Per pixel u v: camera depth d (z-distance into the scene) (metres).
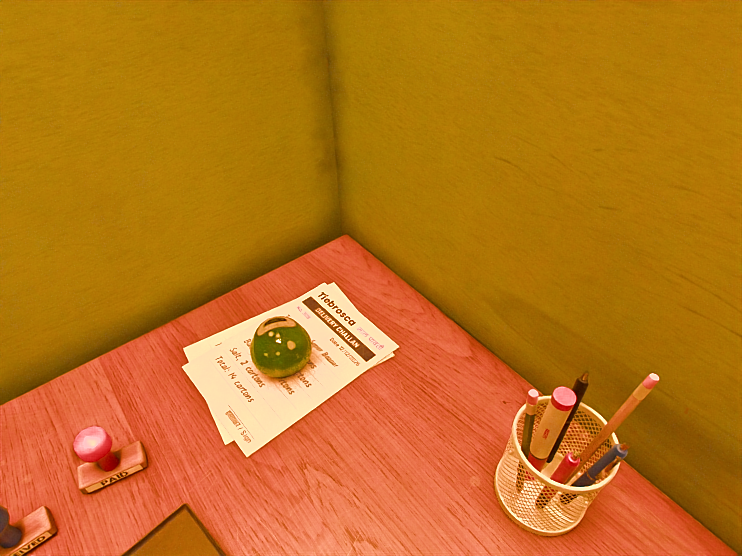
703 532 0.426
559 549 0.420
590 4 0.312
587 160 0.364
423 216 0.566
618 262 0.382
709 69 0.277
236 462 0.485
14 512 0.456
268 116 0.571
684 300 0.352
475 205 0.486
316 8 0.535
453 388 0.539
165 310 0.634
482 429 0.502
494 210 0.467
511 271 0.487
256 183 0.613
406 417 0.515
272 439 0.501
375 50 0.501
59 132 0.448
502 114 0.408
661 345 0.385
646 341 0.395
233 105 0.537
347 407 0.526
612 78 0.322
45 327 0.544
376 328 0.601
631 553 0.416
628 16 0.298
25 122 0.427
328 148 0.653
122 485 0.472
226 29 0.489
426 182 0.532
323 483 0.467
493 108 0.413
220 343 0.593
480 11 0.380
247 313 0.629
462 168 0.477
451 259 0.559
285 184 0.642
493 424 0.506
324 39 0.562
